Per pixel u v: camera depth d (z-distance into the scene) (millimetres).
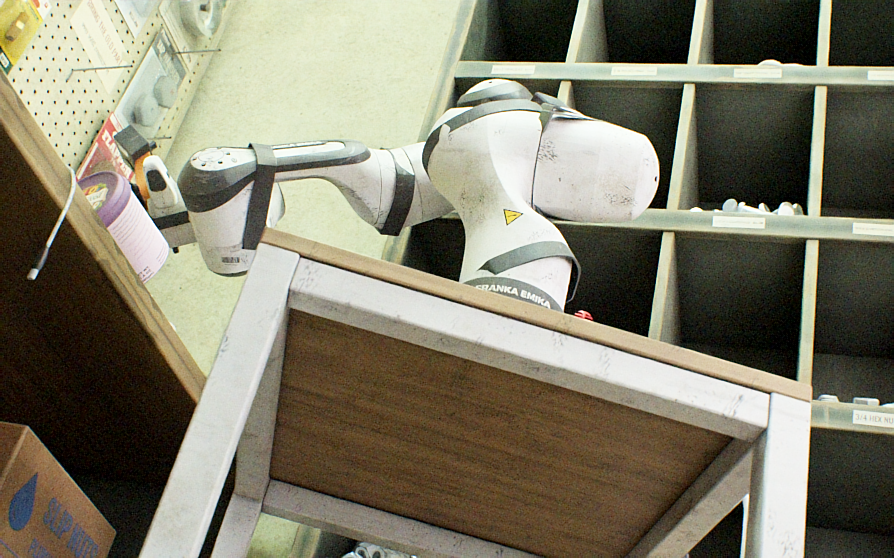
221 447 809
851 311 1725
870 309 1711
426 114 1887
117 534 1786
